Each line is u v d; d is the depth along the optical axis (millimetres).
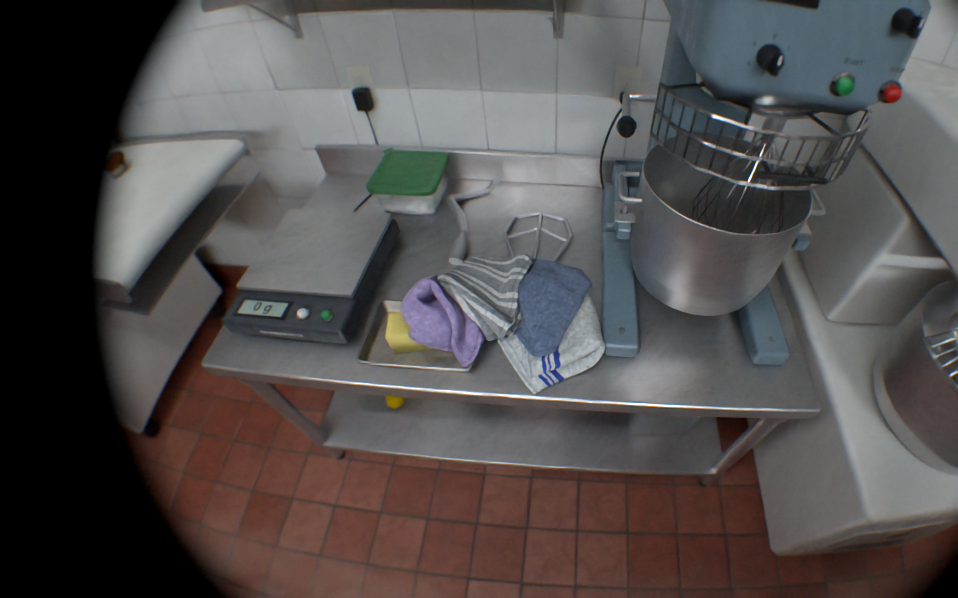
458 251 1023
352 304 869
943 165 693
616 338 852
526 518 1271
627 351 851
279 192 1390
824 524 924
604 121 1153
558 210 1194
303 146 1246
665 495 1332
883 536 938
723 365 876
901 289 981
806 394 834
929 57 936
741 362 882
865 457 864
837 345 1065
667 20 945
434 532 1227
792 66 449
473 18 962
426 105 1137
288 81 1082
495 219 1157
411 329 814
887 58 429
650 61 1022
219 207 976
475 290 870
